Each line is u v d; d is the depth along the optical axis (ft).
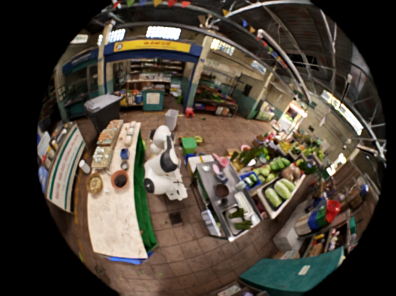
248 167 6.716
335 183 5.139
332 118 10.365
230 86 19.923
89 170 3.295
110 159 2.649
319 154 5.080
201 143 9.164
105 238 0.821
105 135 2.693
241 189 4.001
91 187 1.534
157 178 1.231
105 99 3.723
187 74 11.878
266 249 3.561
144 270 1.290
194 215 4.710
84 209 1.605
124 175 2.574
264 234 4.465
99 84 4.338
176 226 3.941
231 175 4.410
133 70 10.023
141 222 2.593
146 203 3.997
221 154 8.955
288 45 6.653
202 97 12.125
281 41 6.633
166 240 3.180
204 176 3.968
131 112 9.218
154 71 12.058
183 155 7.456
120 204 1.913
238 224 2.573
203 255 3.055
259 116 18.515
